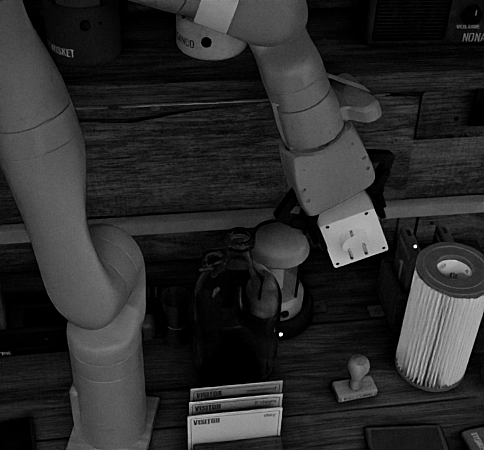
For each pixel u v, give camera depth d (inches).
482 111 51.62
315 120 36.61
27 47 30.58
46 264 36.08
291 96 35.77
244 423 43.77
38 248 35.73
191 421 42.98
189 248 57.49
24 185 33.44
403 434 46.16
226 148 52.67
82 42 39.41
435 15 41.97
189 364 50.01
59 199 33.85
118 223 53.28
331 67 41.41
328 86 36.60
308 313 52.20
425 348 47.99
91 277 35.97
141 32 43.37
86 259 35.51
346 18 45.63
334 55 42.36
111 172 52.39
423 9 41.69
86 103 39.53
